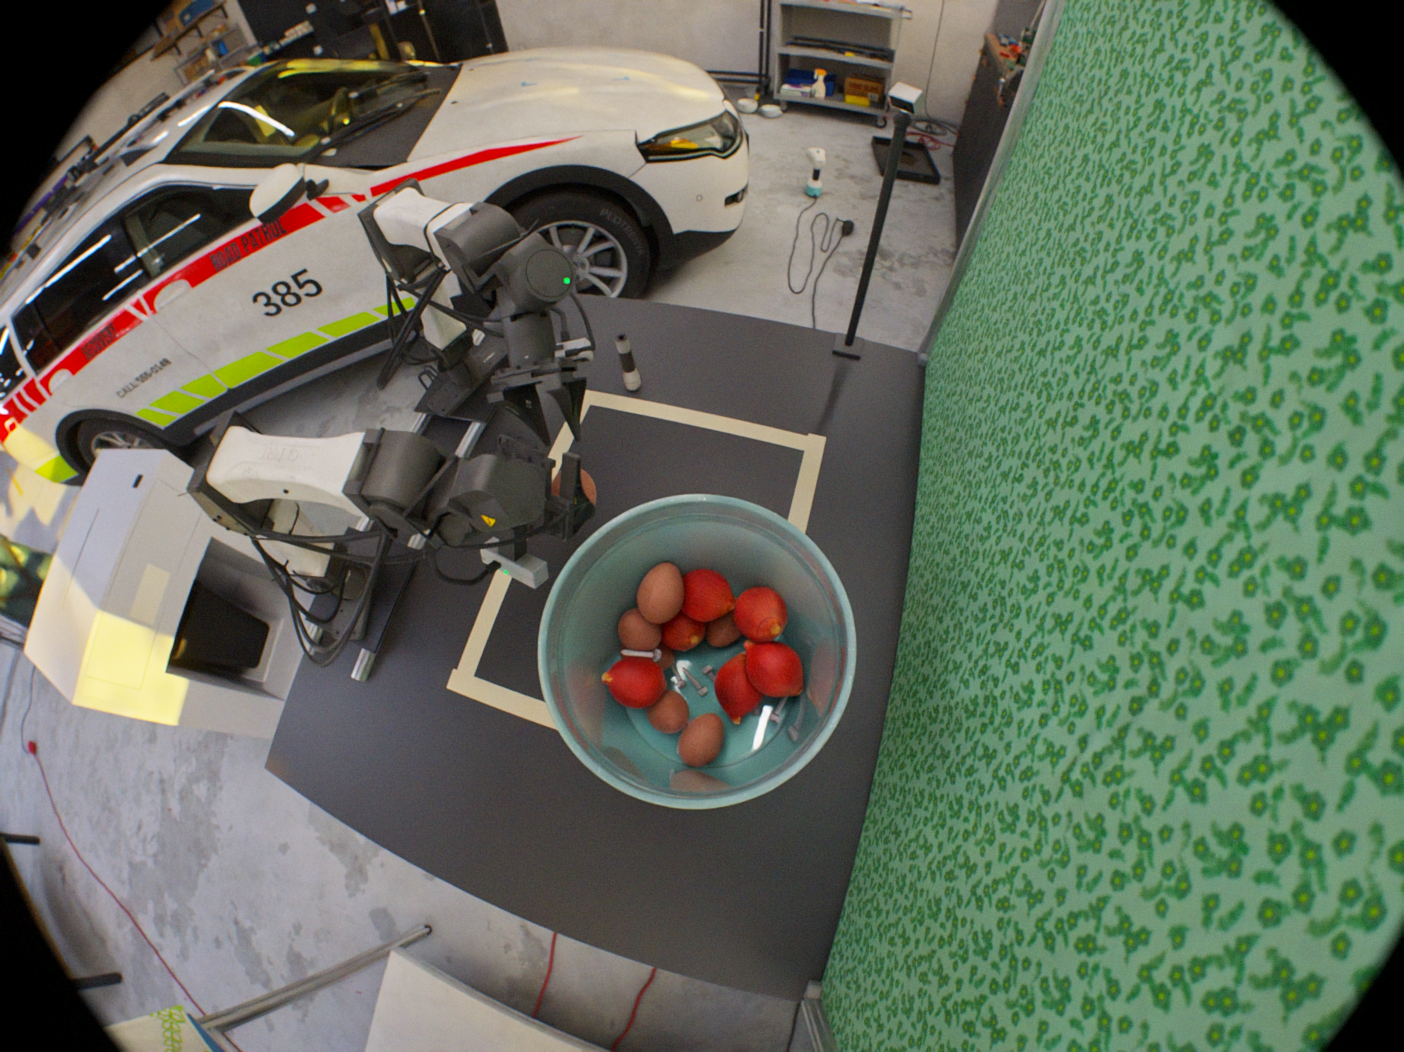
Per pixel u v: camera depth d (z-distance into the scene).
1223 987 0.091
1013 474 0.440
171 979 0.907
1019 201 0.492
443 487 0.399
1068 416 0.345
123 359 1.126
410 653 0.729
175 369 1.323
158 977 0.893
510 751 0.671
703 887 0.597
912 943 0.358
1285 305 0.129
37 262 0.668
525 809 0.639
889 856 0.492
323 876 1.190
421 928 1.120
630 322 1.001
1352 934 0.053
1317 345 0.113
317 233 1.189
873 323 2.032
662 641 0.674
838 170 2.629
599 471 0.853
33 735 1.232
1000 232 0.560
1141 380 0.249
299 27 2.548
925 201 2.493
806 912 0.580
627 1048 1.029
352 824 0.618
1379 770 0.068
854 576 0.768
